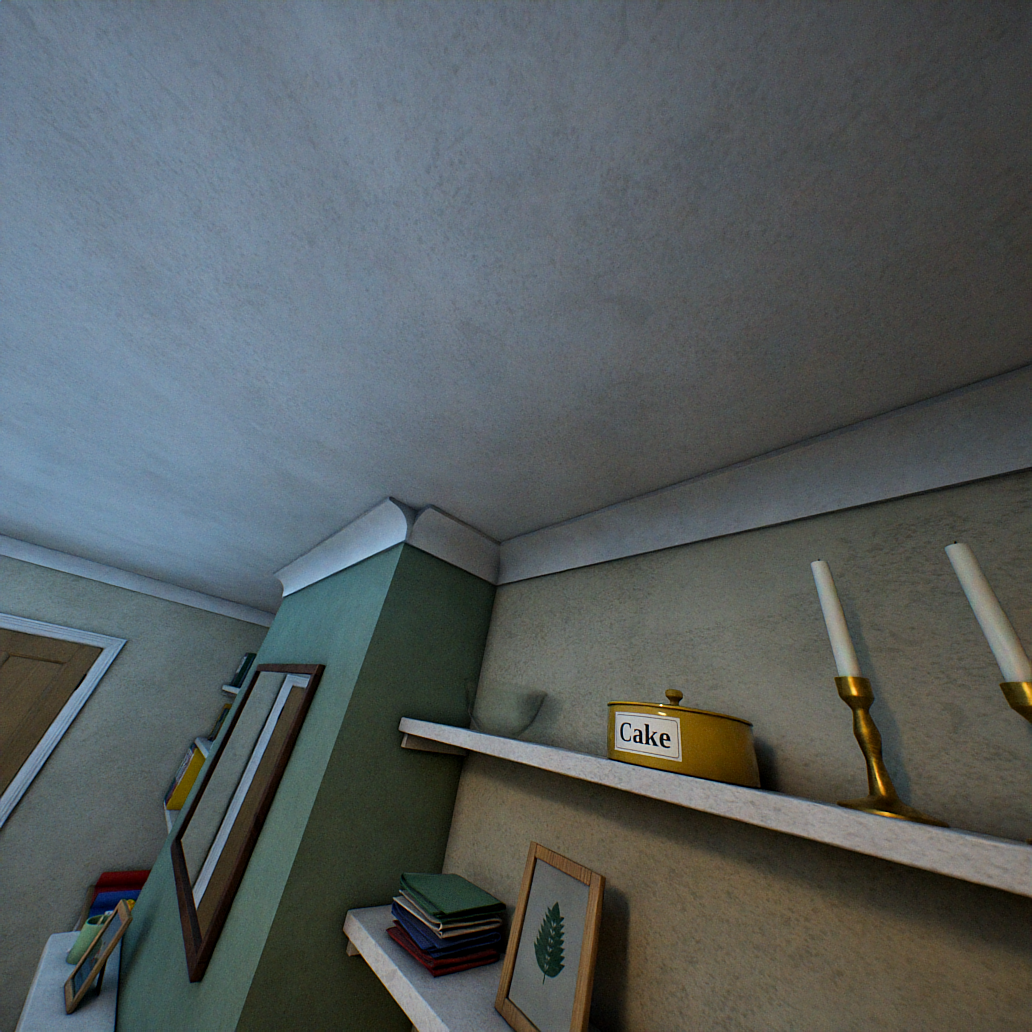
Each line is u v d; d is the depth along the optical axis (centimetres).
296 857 71.5
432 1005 53.8
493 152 38.7
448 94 35.6
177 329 65.6
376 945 65.2
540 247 45.4
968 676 45.8
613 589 90.1
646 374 58.1
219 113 39.6
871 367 51.4
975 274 40.8
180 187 46.2
